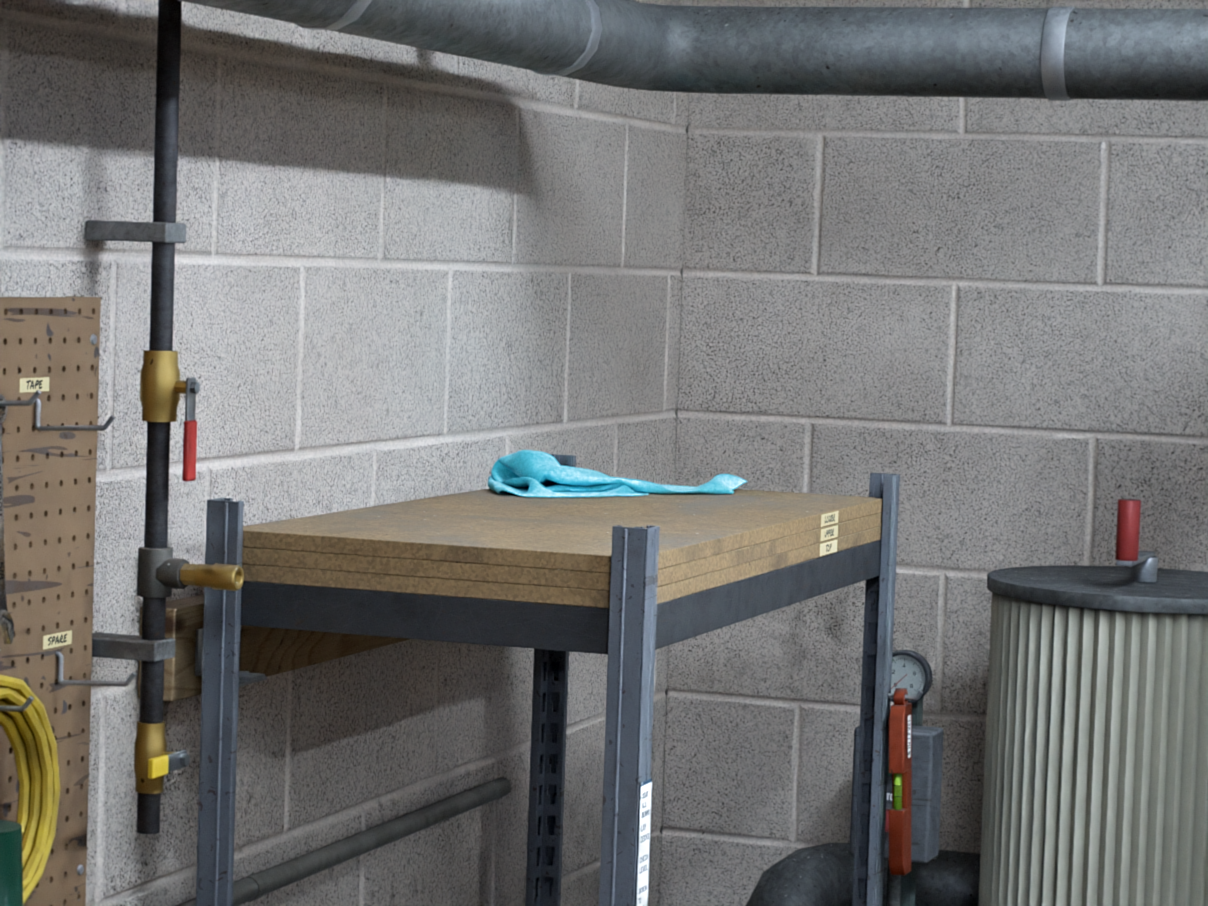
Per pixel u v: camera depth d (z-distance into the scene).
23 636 2.687
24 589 2.685
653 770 4.438
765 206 4.394
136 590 2.931
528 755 3.952
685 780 4.473
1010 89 3.484
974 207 4.292
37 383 2.686
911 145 4.318
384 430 3.462
